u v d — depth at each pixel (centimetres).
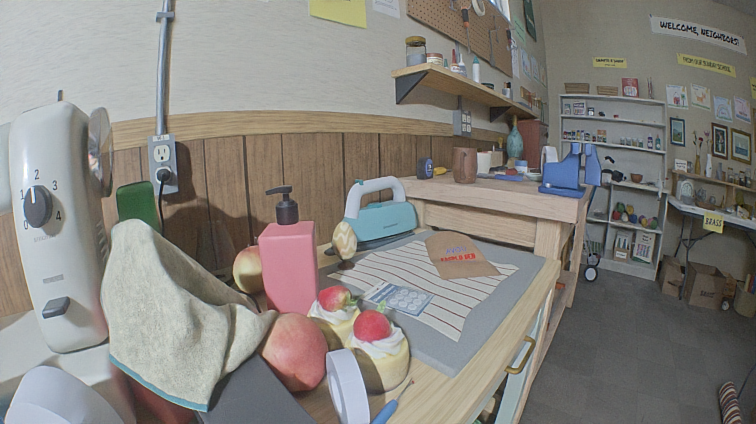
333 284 50.8
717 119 103.2
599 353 116.1
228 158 60.9
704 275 105.9
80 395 10.1
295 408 20.1
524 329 36.2
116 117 41.5
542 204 61.2
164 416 19.8
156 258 19.0
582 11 204.4
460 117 118.8
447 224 91.0
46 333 13.7
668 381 73.1
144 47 42.5
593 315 151.3
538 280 49.5
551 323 115.7
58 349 14.7
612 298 164.3
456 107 124.0
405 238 75.4
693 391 55.7
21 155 11.0
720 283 90.3
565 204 56.5
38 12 19.8
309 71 72.1
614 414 75.9
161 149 46.3
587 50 214.5
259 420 18.3
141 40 41.6
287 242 38.0
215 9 51.6
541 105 222.6
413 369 31.2
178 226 54.6
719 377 46.5
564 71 242.2
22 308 26.2
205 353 19.9
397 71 90.3
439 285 48.6
